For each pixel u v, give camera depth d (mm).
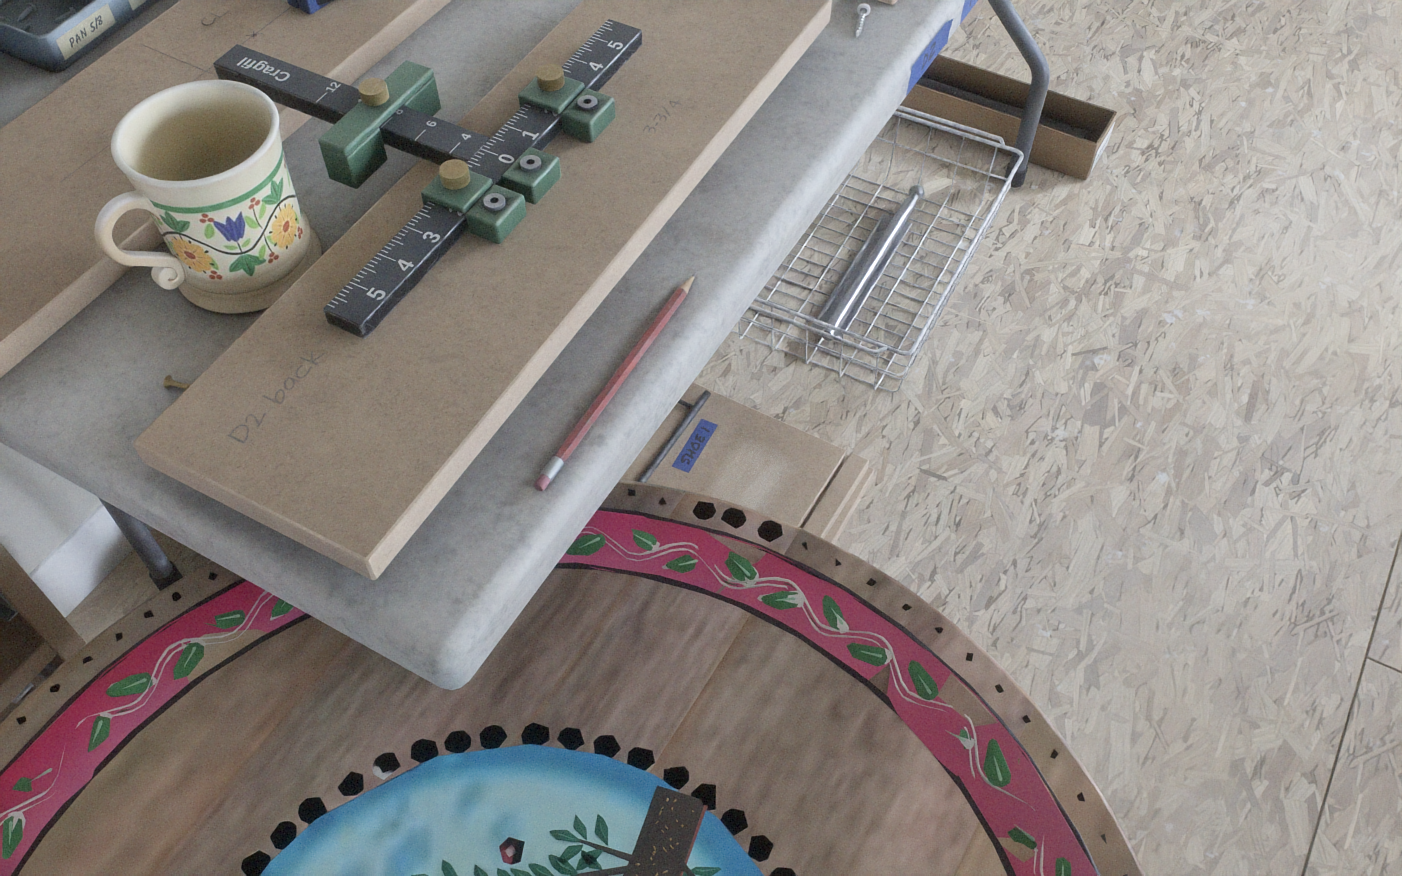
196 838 639
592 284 692
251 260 706
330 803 650
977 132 1789
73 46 867
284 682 691
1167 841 1294
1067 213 1849
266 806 649
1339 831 1298
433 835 639
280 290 731
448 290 690
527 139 743
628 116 777
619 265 709
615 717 677
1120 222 1837
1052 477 1567
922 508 1541
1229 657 1417
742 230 770
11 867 630
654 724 674
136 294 743
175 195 655
